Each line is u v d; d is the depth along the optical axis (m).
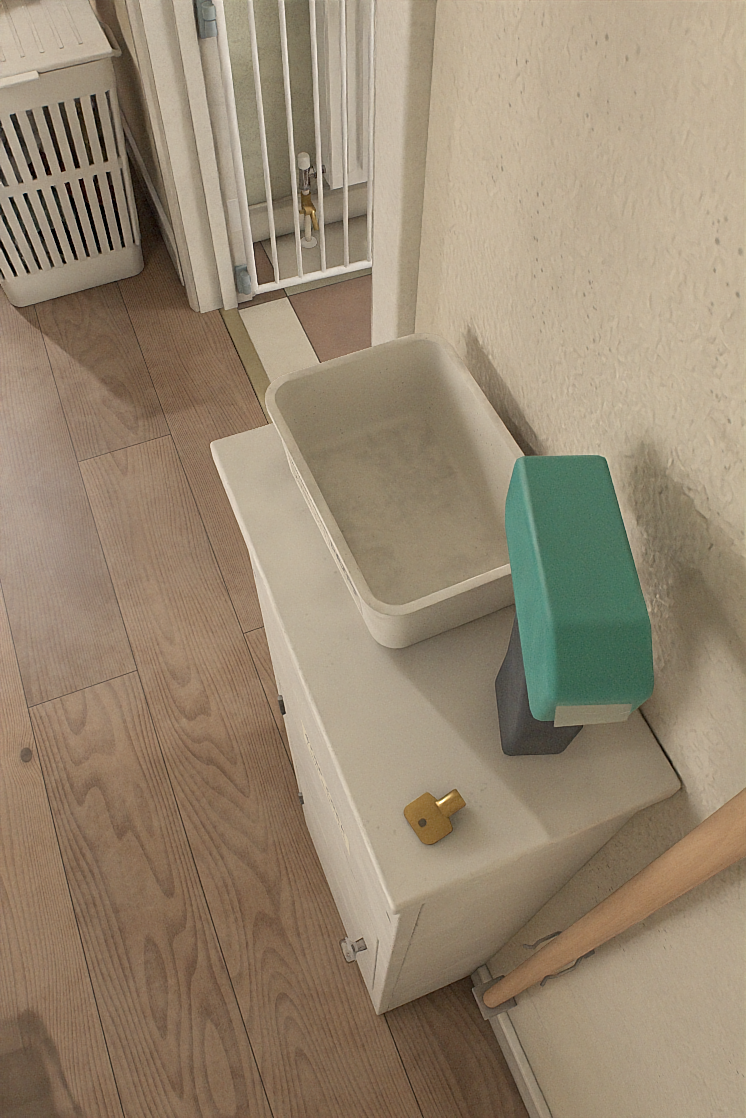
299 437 0.568
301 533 0.552
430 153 0.524
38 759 1.447
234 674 1.529
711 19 0.280
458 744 0.485
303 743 0.823
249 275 1.896
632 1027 0.693
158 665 1.536
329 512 0.481
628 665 0.341
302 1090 1.211
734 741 0.413
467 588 0.459
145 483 1.731
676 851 0.426
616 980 0.694
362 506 0.560
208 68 1.521
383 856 0.454
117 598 1.601
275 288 1.947
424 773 0.476
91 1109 1.194
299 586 0.533
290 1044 1.241
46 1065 1.220
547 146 0.400
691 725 0.448
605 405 0.428
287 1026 1.253
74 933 1.311
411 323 0.648
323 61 1.714
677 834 0.504
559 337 0.449
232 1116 1.193
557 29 0.361
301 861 1.371
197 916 1.327
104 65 1.587
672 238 0.337
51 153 1.687
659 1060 0.656
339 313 1.973
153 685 1.517
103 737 1.468
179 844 1.382
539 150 0.407
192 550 1.655
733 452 0.345
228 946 1.306
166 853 1.374
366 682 0.502
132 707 1.496
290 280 1.950
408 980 0.940
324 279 2.028
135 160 2.125
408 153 0.525
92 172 1.757
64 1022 1.249
